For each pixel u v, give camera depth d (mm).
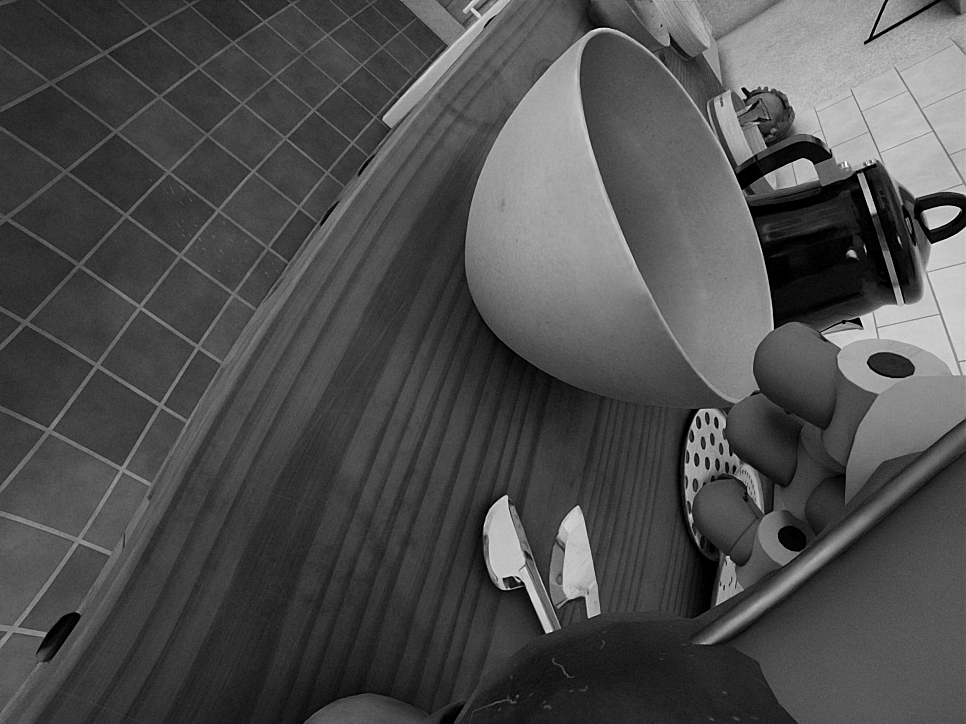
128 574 127
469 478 229
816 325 285
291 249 1132
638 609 297
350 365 201
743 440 139
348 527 183
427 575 201
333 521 180
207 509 149
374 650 175
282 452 173
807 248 262
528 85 349
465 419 236
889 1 864
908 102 678
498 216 180
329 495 181
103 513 740
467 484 228
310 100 1251
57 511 694
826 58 915
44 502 685
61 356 749
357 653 170
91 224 824
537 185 156
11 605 631
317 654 160
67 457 722
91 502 732
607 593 279
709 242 275
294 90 1221
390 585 188
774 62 1064
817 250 258
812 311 275
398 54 1529
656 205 287
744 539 138
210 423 158
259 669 145
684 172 270
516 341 212
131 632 123
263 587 155
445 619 201
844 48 887
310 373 188
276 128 1163
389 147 244
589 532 279
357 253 215
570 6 453
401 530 199
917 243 230
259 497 163
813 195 265
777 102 806
